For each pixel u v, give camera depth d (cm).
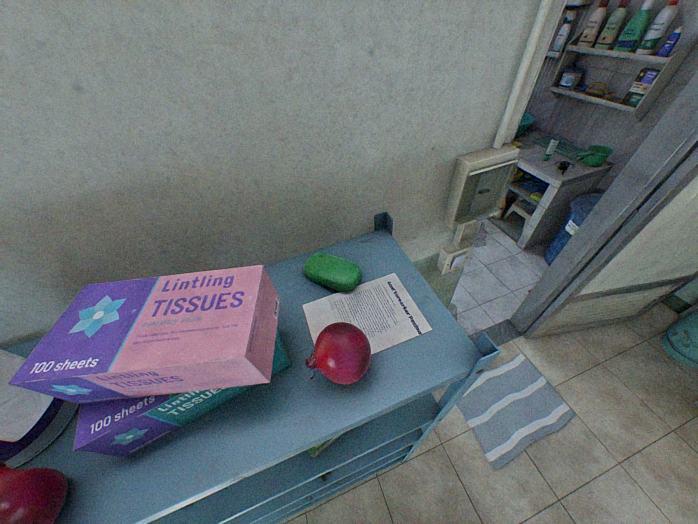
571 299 142.9
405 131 44.6
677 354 161.9
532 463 135.5
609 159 192.6
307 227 51.2
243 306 26.9
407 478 135.5
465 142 50.7
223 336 24.7
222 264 50.0
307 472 54.2
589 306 156.1
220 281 29.6
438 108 43.8
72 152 31.0
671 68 146.7
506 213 253.9
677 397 149.9
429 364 36.0
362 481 136.2
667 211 100.0
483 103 46.2
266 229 48.2
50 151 30.2
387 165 48.0
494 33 38.8
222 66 30.5
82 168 32.4
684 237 115.5
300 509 120.5
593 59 183.3
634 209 102.5
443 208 61.8
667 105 157.7
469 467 136.5
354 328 33.0
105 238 39.1
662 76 148.5
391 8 32.4
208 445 31.6
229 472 29.6
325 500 132.3
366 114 40.2
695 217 105.6
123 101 29.5
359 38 33.3
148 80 29.1
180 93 30.8
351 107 38.8
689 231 112.5
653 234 110.2
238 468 29.8
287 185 43.7
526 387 159.2
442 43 37.2
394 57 36.2
